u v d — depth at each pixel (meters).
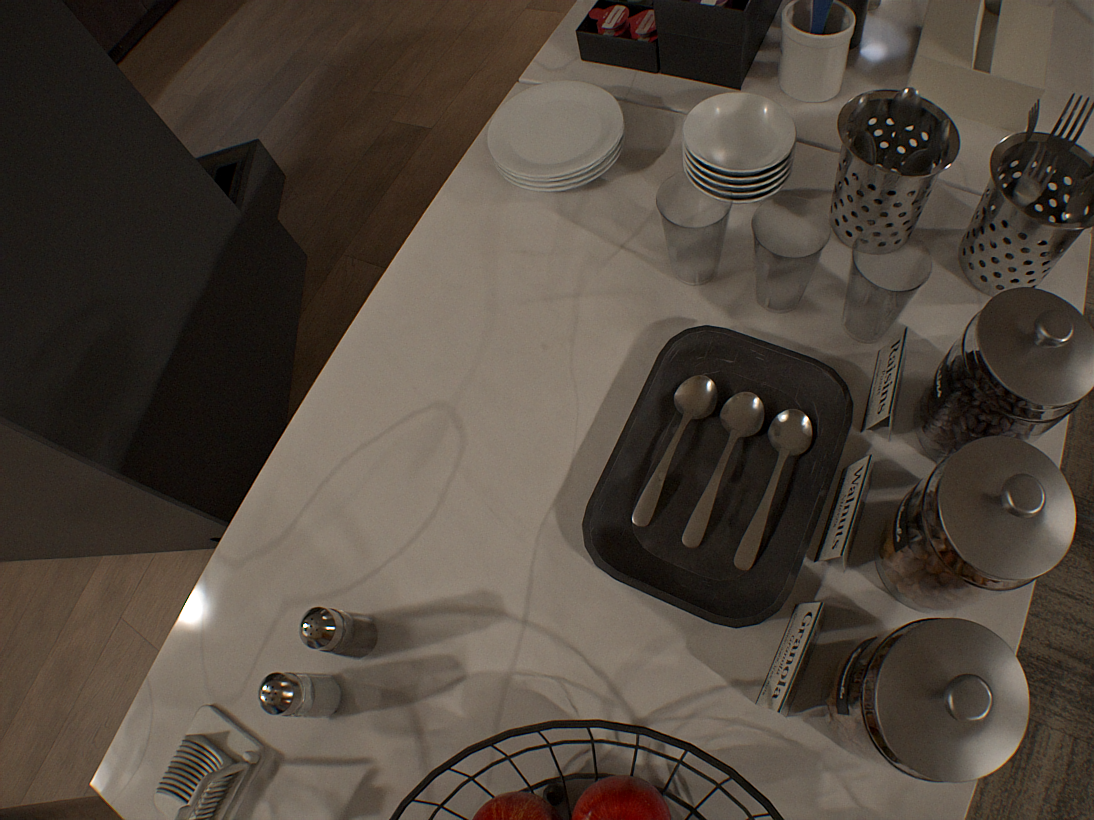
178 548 1.617
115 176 1.161
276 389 1.702
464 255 0.754
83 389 1.041
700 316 0.662
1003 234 0.532
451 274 0.747
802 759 0.481
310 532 0.651
